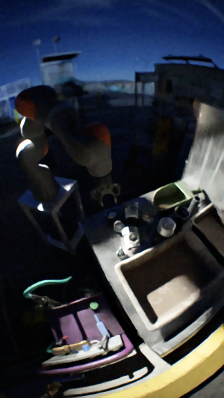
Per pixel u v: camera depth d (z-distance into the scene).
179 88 2.718
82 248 1.588
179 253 0.580
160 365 0.225
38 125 0.641
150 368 0.232
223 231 0.641
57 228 1.115
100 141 0.462
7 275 1.305
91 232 0.717
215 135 0.594
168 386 0.097
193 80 2.220
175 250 0.593
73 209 2.021
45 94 0.496
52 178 1.049
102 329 0.524
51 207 0.992
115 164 2.816
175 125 2.908
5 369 0.196
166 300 0.441
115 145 3.484
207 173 0.748
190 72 2.137
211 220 0.705
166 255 0.582
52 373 0.179
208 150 0.680
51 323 0.575
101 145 0.468
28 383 0.179
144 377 0.184
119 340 0.358
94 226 0.742
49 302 0.611
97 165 0.522
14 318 0.951
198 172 0.814
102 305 0.665
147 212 0.614
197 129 0.689
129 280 0.519
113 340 0.396
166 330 0.362
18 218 1.935
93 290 1.093
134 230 0.624
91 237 0.696
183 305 0.389
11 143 4.601
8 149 4.149
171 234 0.594
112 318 0.608
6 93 7.149
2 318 0.764
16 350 0.552
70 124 0.478
